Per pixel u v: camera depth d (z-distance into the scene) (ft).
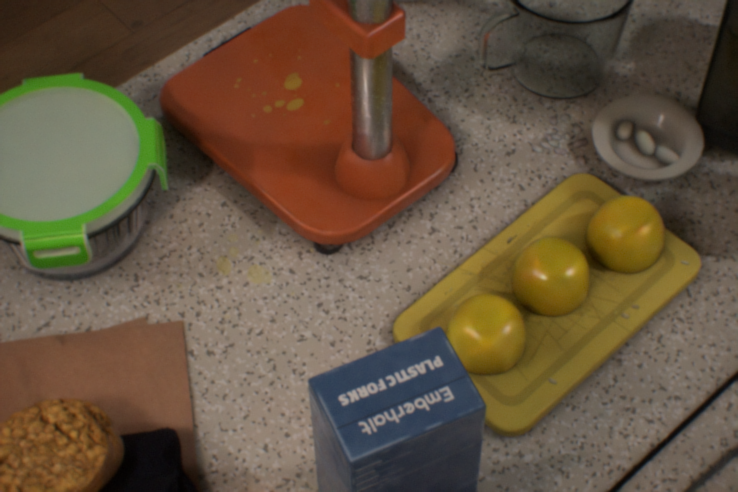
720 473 3.192
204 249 3.564
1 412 3.270
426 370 2.635
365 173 3.492
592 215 3.563
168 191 3.671
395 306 3.459
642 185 3.666
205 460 3.224
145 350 3.374
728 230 3.581
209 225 3.607
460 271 3.469
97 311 3.460
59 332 3.426
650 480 3.184
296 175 3.597
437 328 2.687
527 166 3.706
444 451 2.661
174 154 3.742
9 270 3.533
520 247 3.509
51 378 3.325
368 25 3.094
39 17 8.196
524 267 3.353
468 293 3.432
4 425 2.954
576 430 3.258
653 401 3.300
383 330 3.420
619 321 3.381
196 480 3.180
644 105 3.754
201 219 3.618
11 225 3.254
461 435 2.638
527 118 3.801
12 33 8.124
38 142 3.419
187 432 3.251
